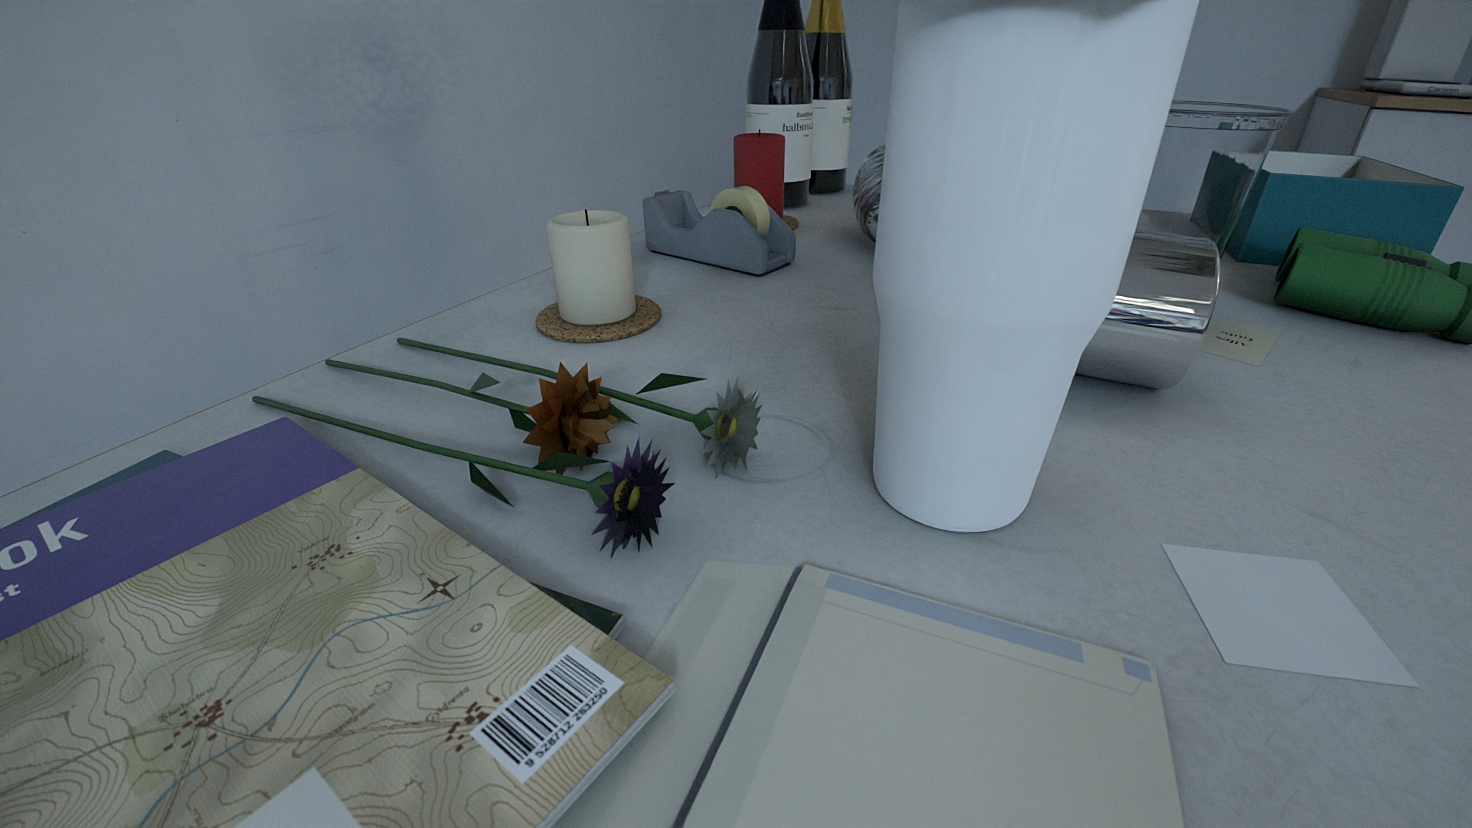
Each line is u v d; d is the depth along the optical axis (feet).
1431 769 0.553
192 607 0.704
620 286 1.467
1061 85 0.549
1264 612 0.722
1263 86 5.326
